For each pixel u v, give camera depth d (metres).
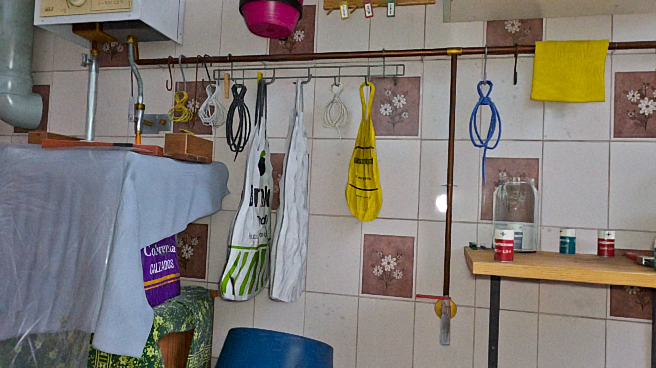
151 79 1.398
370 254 1.214
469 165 1.166
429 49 1.166
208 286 1.320
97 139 1.433
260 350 1.003
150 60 1.356
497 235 0.845
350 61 1.253
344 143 1.245
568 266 0.815
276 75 1.302
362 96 1.192
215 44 1.352
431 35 1.204
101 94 1.438
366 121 1.187
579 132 1.109
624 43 1.060
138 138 1.325
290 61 1.294
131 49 1.321
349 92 1.249
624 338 1.065
